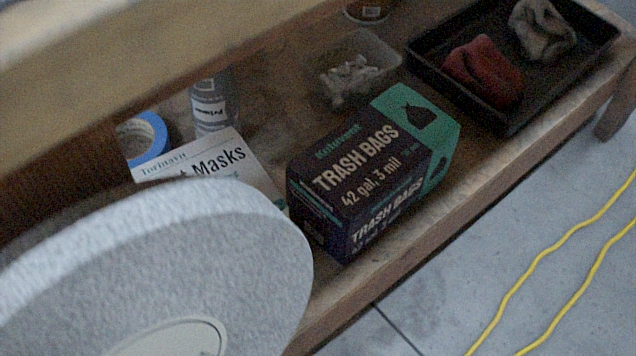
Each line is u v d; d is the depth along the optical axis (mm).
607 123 1142
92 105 156
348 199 674
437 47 991
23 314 182
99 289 201
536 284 985
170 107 898
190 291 241
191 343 266
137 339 235
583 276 995
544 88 946
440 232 844
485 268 1001
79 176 227
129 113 277
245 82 933
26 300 180
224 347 291
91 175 232
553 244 1032
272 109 901
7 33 132
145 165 603
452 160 855
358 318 943
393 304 959
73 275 188
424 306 958
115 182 245
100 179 237
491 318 947
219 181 243
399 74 955
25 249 191
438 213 801
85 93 152
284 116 893
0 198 205
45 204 224
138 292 217
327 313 729
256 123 884
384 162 707
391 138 729
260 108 902
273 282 284
